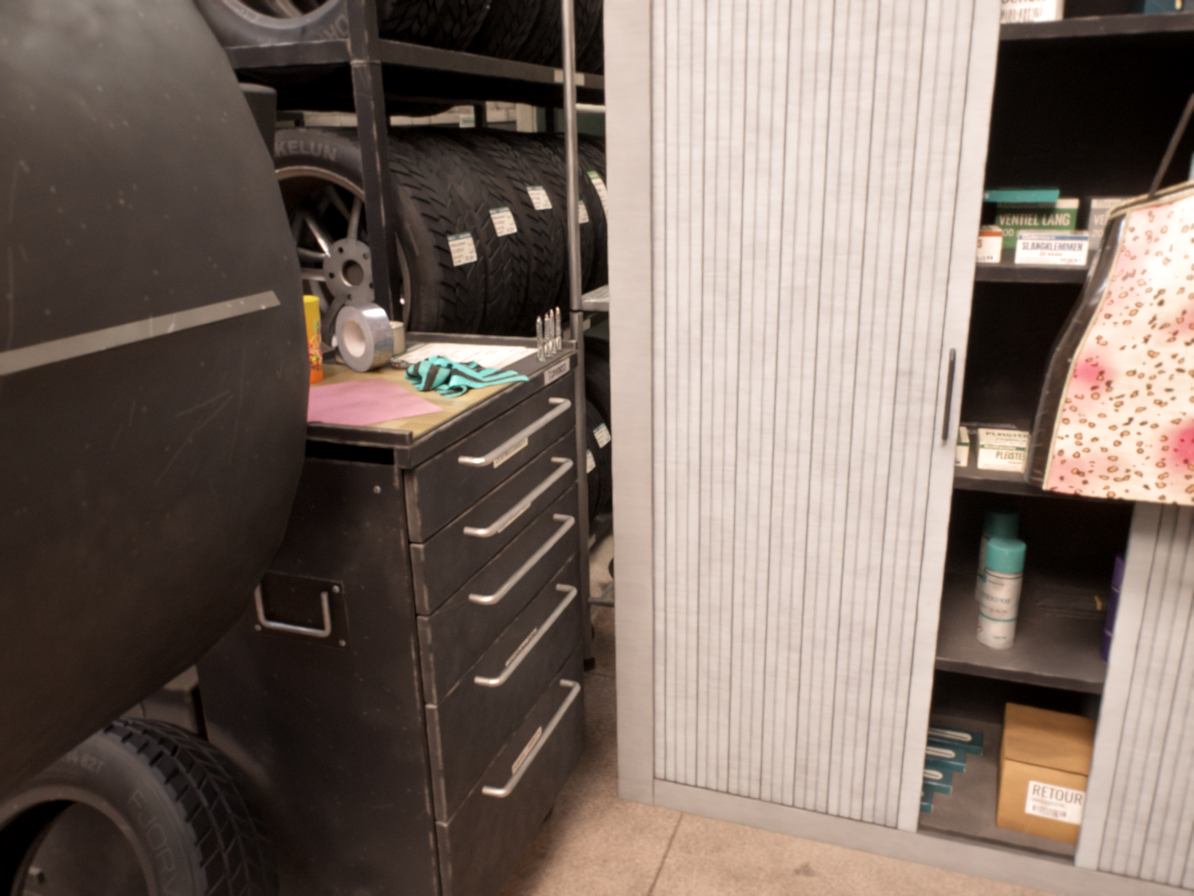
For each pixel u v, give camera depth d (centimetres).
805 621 174.4
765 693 182.0
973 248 145.1
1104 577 192.6
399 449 115.1
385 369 153.4
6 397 69.6
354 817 137.9
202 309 87.1
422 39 195.4
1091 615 183.5
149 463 84.0
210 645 118.0
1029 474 138.2
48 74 75.6
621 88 155.2
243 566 106.1
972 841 177.5
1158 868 165.5
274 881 133.5
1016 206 166.5
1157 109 165.4
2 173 69.7
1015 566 166.9
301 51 175.2
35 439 72.3
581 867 181.8
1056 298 180.0
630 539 180.4
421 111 359.7
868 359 156.0
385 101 324.5
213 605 105.5
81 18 80.4
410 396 135.8
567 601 161.4
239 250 91.9
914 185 145.6
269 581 129.0
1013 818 177.1
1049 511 192.4
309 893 146.6
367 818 137.0
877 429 159.1
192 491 90.7
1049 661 167.9
